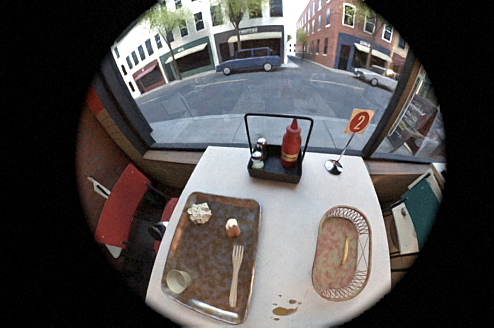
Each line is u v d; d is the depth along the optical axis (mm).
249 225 288
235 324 105
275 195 342
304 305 140
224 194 354
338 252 213
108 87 348
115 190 304
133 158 851
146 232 819
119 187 327
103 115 427
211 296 161
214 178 396
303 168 400
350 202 298
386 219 749
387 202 858
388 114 371
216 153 479
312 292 160
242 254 234
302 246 241
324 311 119
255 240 243
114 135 598
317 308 128
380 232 215
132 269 502
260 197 341
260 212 288
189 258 223
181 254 228
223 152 480
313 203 314
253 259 213
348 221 261
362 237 223
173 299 126
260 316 130
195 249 242
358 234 232
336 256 207
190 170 790
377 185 646
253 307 147
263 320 122
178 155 731
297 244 246
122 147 725
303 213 298
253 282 191
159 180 1155
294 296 160
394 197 798
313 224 275
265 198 338
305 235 259
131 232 758
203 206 294
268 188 359
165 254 221
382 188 674
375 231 222
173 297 131
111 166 644
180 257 222
